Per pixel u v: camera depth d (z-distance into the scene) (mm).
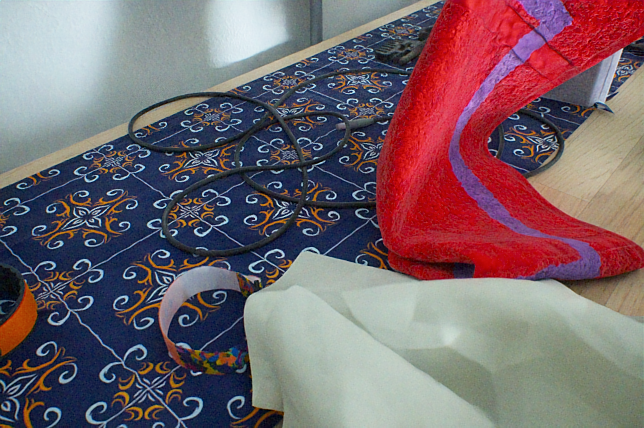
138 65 553
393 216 333
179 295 317
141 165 450
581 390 231
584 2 332
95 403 270
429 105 316
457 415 214
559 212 385
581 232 356
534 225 367
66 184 428
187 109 533
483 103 398
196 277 321
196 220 389
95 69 519
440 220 362
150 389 276
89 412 266
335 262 343
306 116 510
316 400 190
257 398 254
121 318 315
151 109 535
